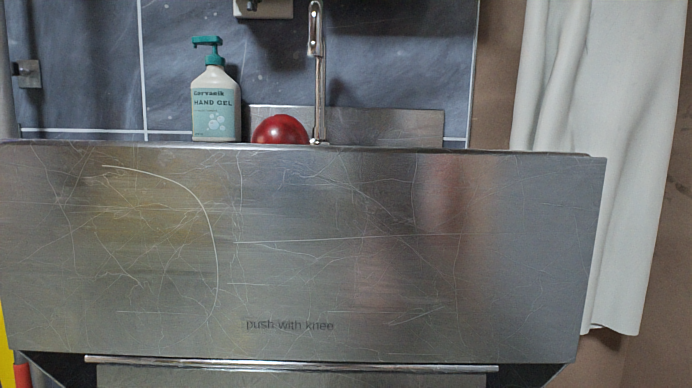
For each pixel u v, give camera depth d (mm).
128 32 533
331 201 212
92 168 209
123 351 229
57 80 545
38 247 217
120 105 551
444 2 528
